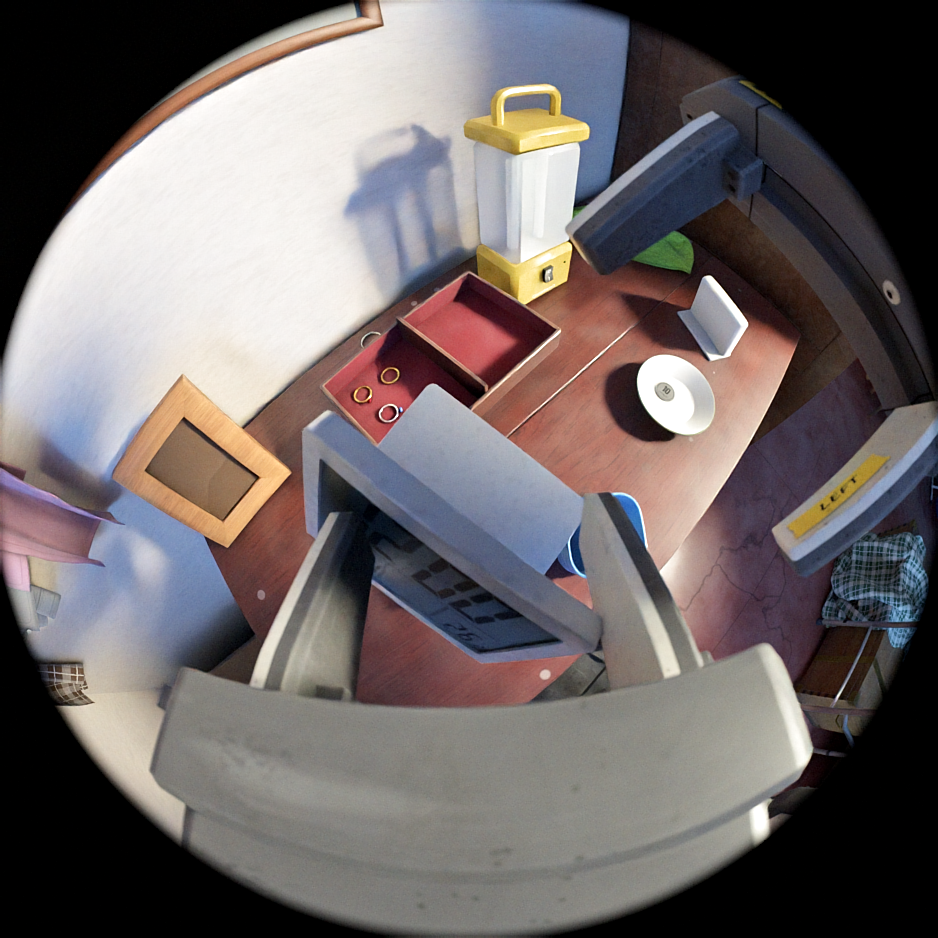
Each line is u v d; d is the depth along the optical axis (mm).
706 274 479
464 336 400
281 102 173
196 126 135
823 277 56
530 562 153
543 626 84
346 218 345
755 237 411
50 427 195
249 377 418
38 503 204
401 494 81
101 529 333
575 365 430
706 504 361
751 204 66
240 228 263
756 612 1102
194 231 225
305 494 110
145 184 143
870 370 55
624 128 432
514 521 155
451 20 158
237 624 890
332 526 94
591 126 418
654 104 338
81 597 336
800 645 1003
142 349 264
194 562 568
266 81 141
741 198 59
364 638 345
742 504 1258
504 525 155
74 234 111
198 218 218
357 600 89
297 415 438
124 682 558
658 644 51
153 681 688
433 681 327
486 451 158
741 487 1281
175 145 136
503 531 154
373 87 213
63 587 289
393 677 330
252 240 284
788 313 457
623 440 394
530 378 428
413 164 335
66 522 264
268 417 441
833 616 931
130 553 410
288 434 430
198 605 667
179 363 318
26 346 122
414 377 386
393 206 373
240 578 373
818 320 400
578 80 310
